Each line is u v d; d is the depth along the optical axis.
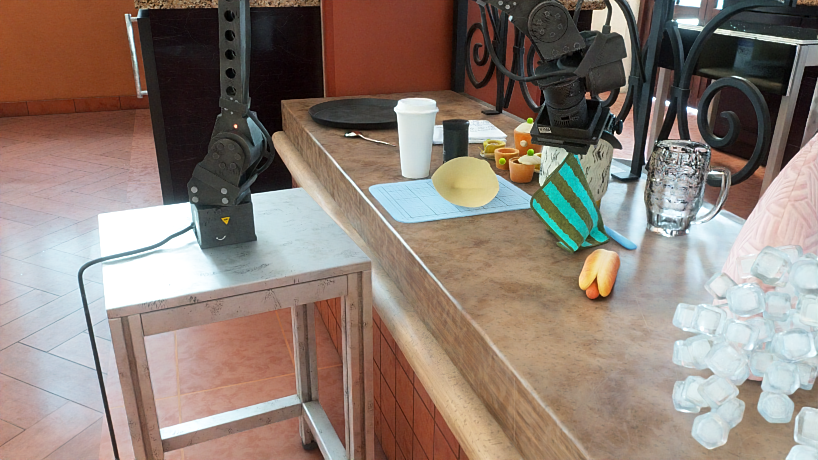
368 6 2.227
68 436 1.564
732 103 3.727
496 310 0.910
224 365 1.839
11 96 4.533
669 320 0.889
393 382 1.369
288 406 1.459
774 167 2.788
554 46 0.899
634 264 1.050
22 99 4.562
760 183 3.360
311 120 1.935
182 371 1.811
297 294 0.982
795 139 3.375
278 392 1.728
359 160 1.565
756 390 0.747
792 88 2.658
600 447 0.658
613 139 1.181
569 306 0.922
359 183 1.408
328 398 1.707
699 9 4.751
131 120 4.501
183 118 2.333
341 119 1.932
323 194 1.654
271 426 1.604
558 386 0.751
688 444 0.663
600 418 0.699
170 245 1.057
